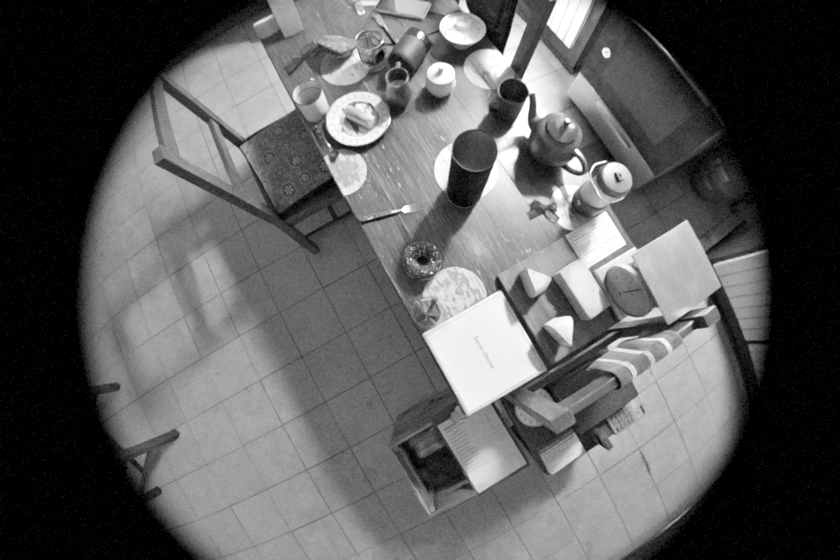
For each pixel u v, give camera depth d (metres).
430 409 1.278
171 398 1.508
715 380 1.479
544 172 0.831
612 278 0.728
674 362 1.494
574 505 1.431
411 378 1.506
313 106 0.788
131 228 1.608
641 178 1.449
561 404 0.588
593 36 1.399
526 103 0.854
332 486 1.458
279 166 1.075
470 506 1.440
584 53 1.533
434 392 1.498
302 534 1.432
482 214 0.821
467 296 0.800
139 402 1.506
